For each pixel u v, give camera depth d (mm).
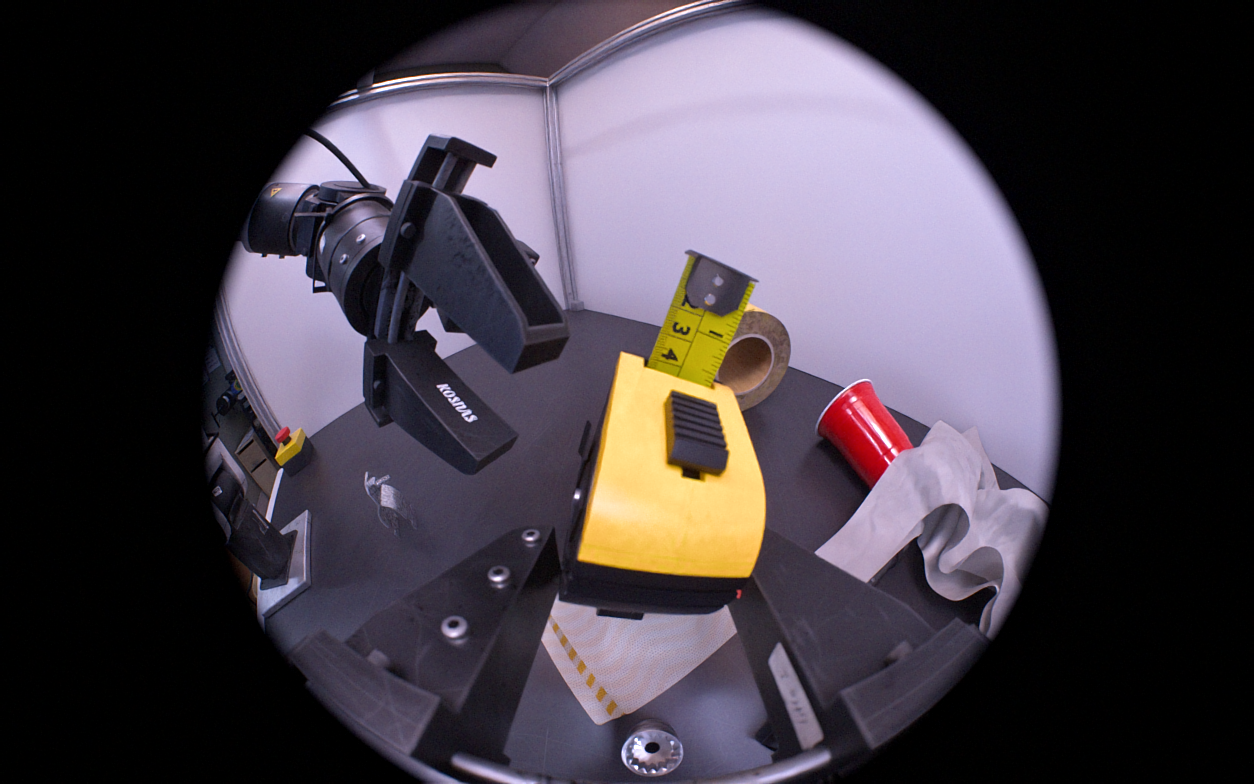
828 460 271
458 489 270
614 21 355
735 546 61
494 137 403
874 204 216
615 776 66
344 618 120
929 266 200
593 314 734
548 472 290
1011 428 152
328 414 390
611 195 512
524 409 388
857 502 220
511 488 272
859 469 222
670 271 528
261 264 147
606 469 60
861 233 254
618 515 57
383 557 188
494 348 72
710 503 63
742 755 70
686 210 428
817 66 116
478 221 83
